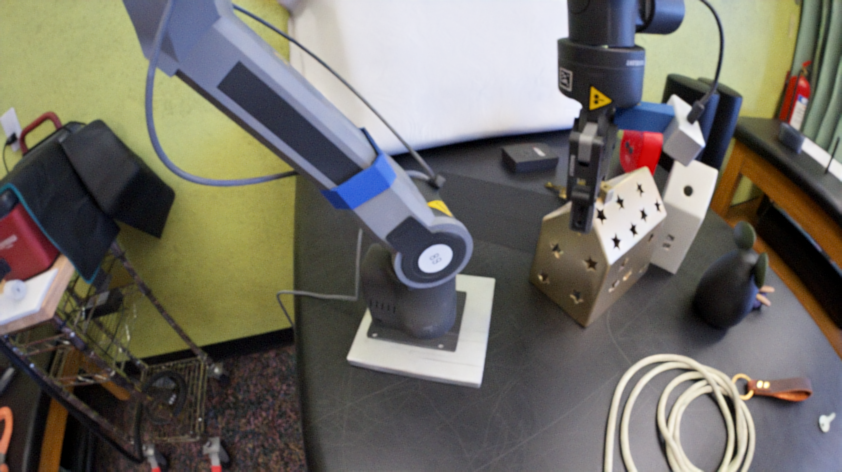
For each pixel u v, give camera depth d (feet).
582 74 0.723
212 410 3.467
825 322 2.209
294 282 1.526
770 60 2.943
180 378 2.997
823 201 1.864
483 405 1.018
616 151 2.149
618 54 0.644
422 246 0.817
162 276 2.967
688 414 0.873
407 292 0.992
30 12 0.938
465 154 2.159
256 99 0.529
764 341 0.986
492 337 1.197
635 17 0.638
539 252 1.249
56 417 1.984
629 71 0.669
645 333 1.130
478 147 2.222
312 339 1.250
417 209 0.759
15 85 1.214
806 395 0.725
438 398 1.049
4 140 1.402
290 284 3.524
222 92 0.497
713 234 1.485
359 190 0.705
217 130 2.292
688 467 0.734
